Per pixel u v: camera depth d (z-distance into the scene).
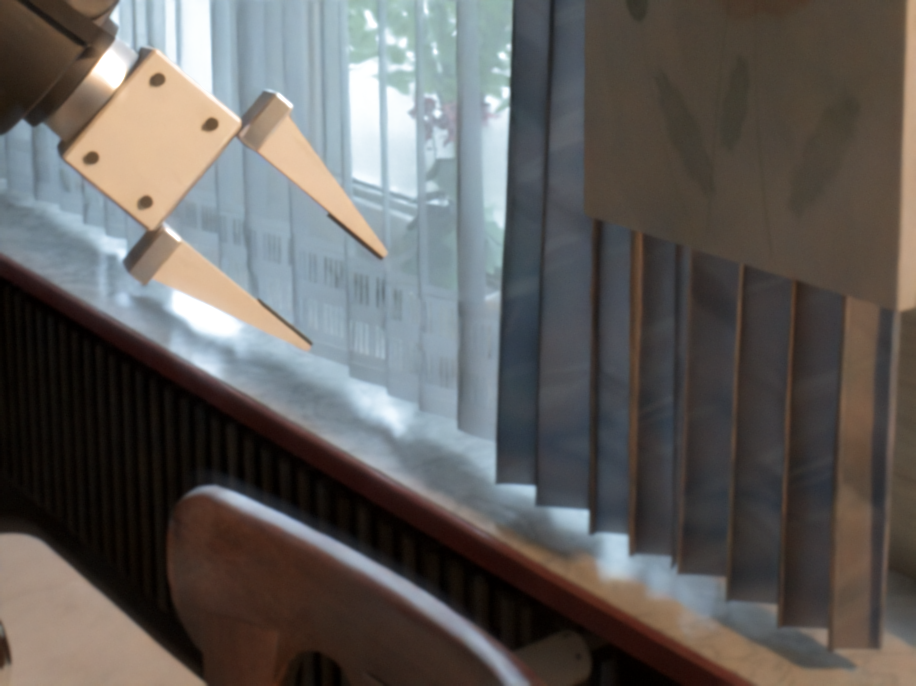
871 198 1.317
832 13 1.334
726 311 1.553
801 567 1.484
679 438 1.609
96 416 2.705
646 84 1.515
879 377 1.412
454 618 1.163
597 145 1.576
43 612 1.275
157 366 2.323
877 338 1.407
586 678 1.902
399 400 2.125
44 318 2.837
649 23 1.506
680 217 1.493
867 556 1.433
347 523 2.096
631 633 1.560
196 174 0.833
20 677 1.181
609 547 1.715
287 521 1.287
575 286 1.718
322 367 2.246
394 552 2.023
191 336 2.373
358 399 2.131
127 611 2.859
